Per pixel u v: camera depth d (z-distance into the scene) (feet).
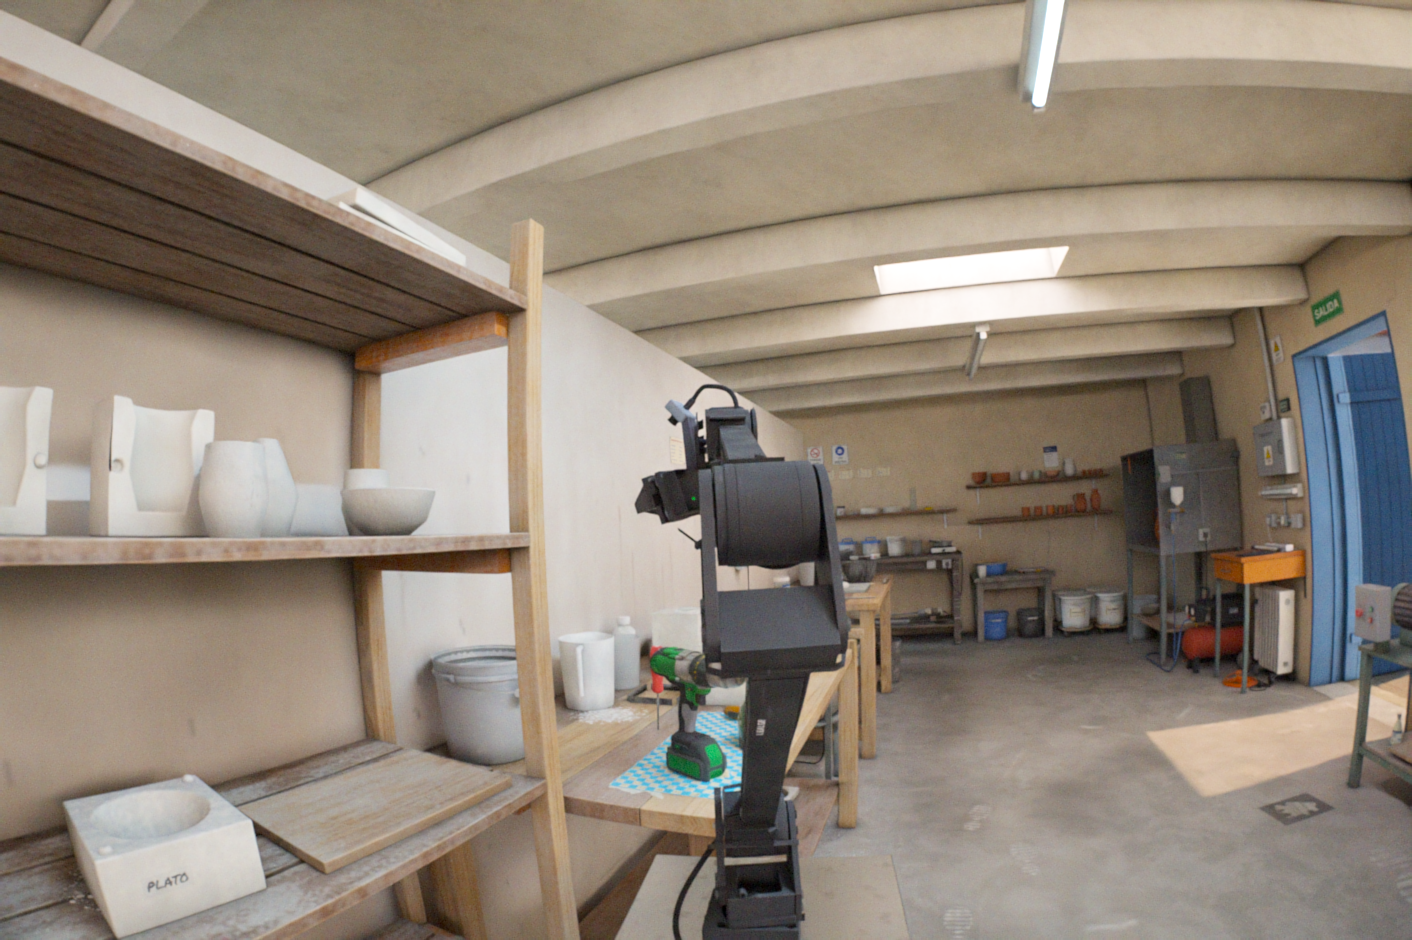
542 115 5.458
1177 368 14.960
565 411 5.970
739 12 4.327
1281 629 9.151
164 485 1.895
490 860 4.187
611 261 9.220
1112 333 12.724
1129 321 12.520
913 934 4.945
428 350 3.224
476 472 4.684
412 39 4.231
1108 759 8.106
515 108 5.427
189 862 1.365
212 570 2.581
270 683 2.805
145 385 2.290
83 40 2.961
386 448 3.832
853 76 4.391
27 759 1.516
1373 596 4.753
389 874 1.856
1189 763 7.164
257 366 2.925
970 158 6.483
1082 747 8.817
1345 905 3.103
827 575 1.253
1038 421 19.562
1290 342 9.091
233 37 3.634
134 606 2.149
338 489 3.432
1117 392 18.582
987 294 10.576
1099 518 18.552
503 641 4.779
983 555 19.924
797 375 15.448
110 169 1.306
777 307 11.907
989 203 7.302
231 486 1.798
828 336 11.607
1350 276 6.799
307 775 2.641
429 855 2.061
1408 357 5.636
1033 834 6.448
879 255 7.818
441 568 3.067
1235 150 5.397
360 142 5.545
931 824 7.268
